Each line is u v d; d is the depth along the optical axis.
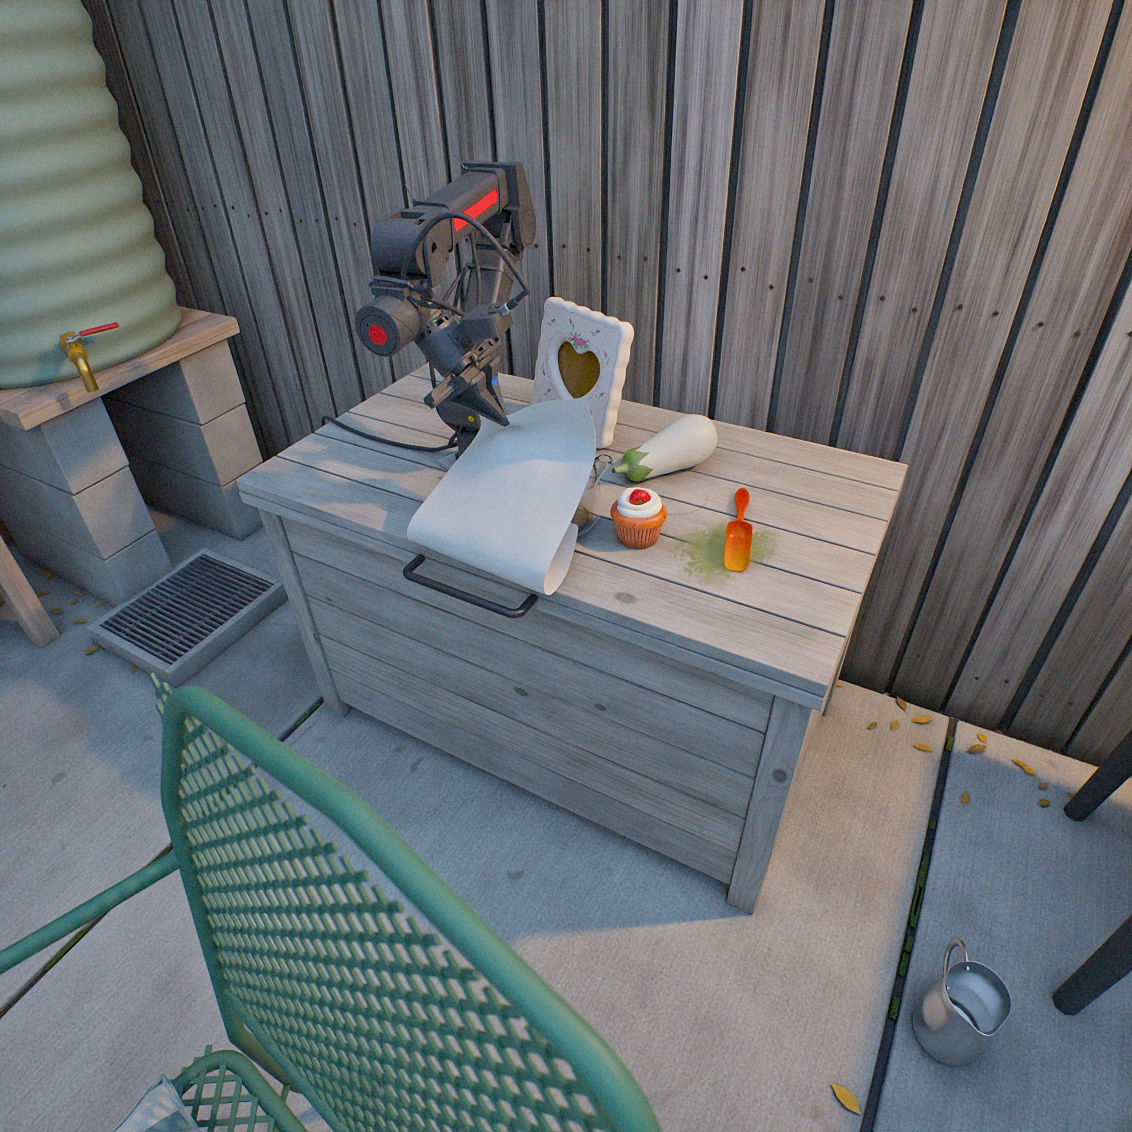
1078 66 0.848
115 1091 0.966
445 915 0.292
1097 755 1.365
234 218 1.690
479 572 0.974
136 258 1.507
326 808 0.324
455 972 0.314
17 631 1.707
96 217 1.393
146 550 1.717
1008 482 1.171
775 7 0.966
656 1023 1.031
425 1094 0.395
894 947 1.102
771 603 0.894
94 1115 0.942
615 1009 1.048
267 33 1.368
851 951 1.101
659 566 0.955
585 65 1.131
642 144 1.158
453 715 1.266
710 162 1.123
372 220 1.503
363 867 1.230
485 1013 0.312
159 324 1.598
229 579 1.769
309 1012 0.479
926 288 1.074
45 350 1.421
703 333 1.289
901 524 1.305
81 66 1.299
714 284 1.230
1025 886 1.168
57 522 1.650
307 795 0.332
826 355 1.205
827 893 1.175
